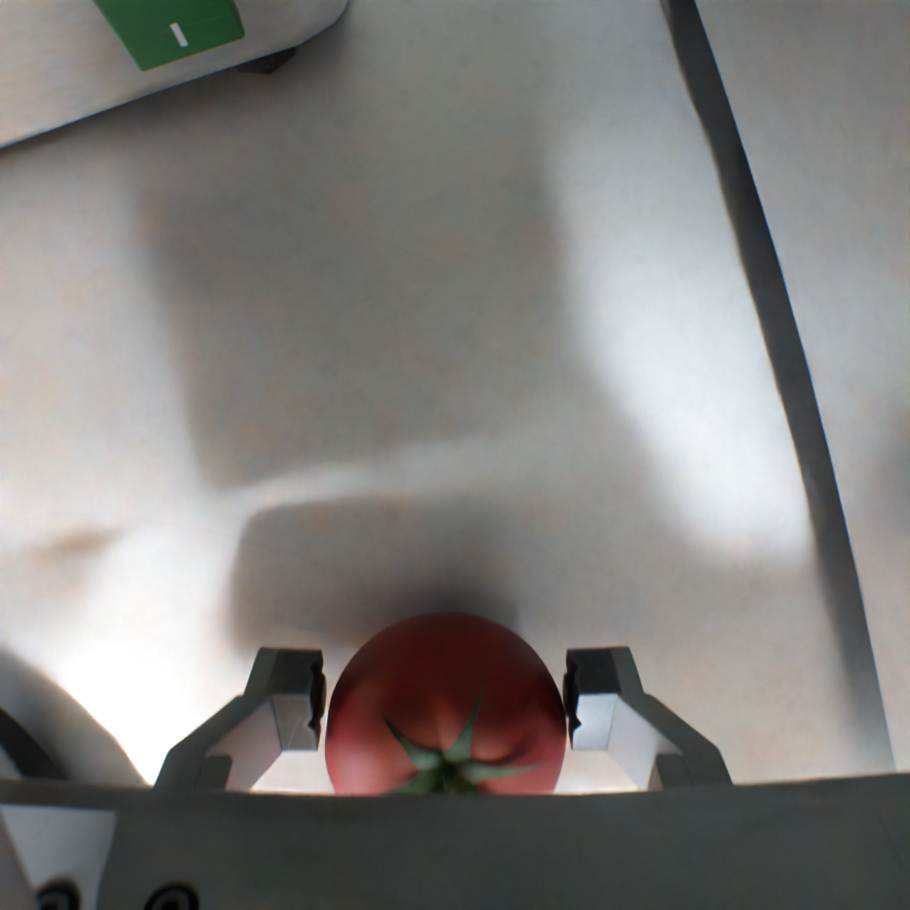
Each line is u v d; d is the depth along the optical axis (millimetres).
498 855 103
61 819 105
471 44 180
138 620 185
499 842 105
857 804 108
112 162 177
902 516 149
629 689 146
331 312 183
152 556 184
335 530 186
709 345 189
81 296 179
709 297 188
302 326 183
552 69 182
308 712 147
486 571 189
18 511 181
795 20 131
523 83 182
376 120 180
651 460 190
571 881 99
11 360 179
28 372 179
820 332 160
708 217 187
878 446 151
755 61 149
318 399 184
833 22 121
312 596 187
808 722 197
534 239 184
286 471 185
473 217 183
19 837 102
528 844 104
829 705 197
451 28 180
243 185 179
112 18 111
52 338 179
